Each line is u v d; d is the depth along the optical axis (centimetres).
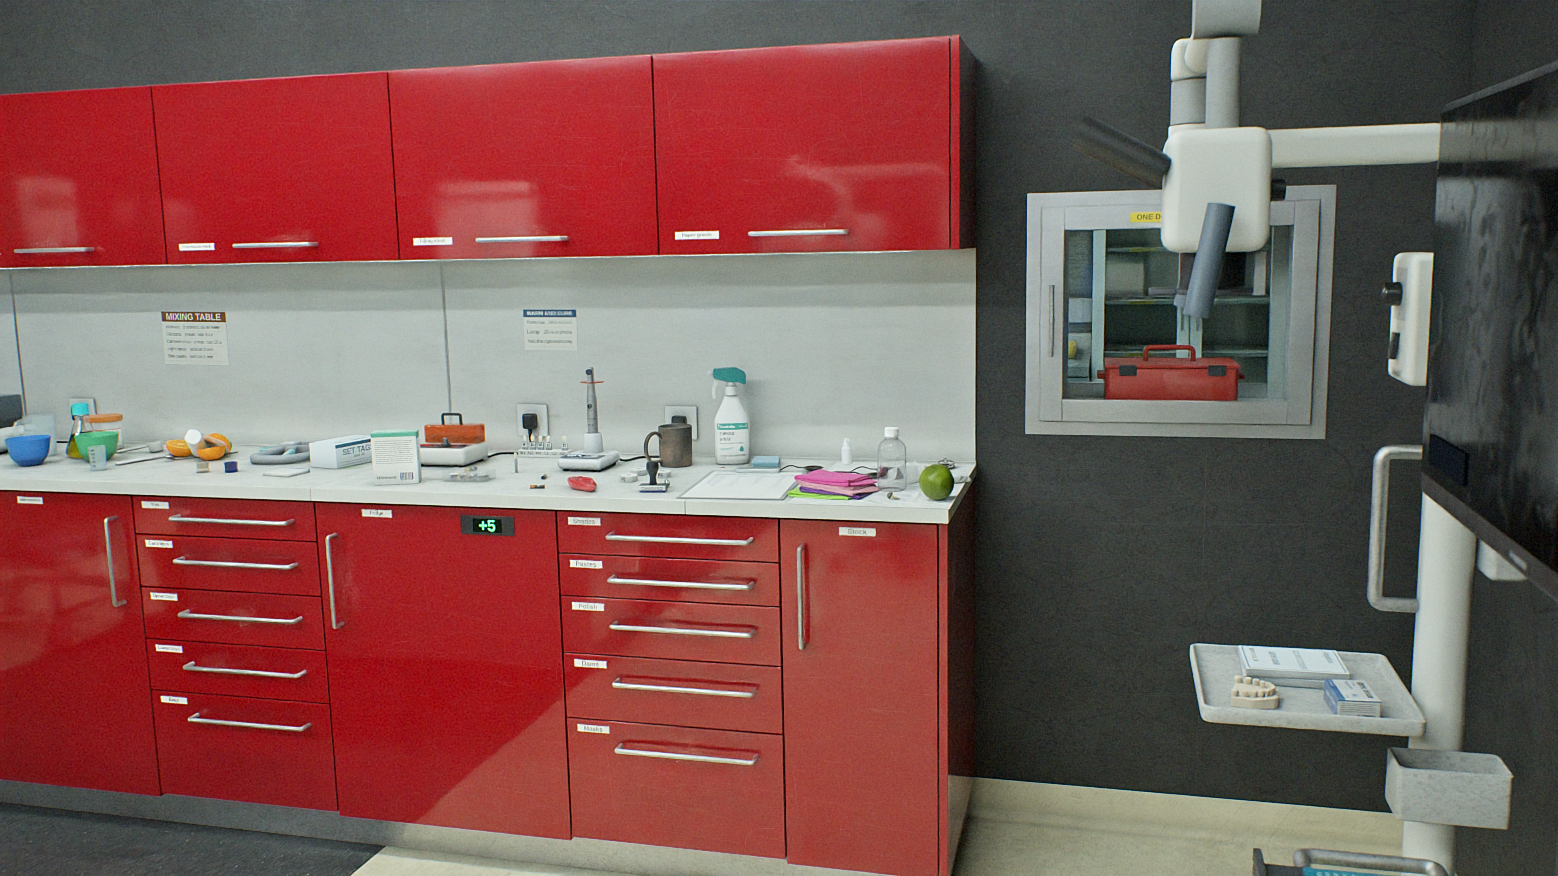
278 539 292.7
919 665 257.9
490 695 284.5
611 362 322.1
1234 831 300.3
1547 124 92.8
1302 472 284.5
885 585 257.1
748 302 310.5
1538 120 94.8
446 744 289.4
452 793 291.0
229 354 350.6
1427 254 151.2
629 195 279.5
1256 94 275.2
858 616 259.6
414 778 293.0
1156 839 301.5
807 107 266.6
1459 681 159.9
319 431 347.0
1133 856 293.5
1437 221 123.6
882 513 253.8
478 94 284.9
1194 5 124.7
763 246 273.5
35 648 315.7
